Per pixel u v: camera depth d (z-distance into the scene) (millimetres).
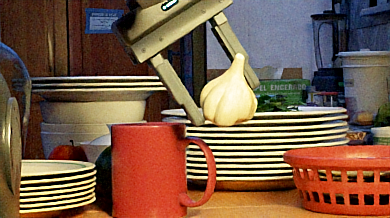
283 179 1276
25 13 6480
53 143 1446
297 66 4444
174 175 1076
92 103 1424
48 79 1397
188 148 1315
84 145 1267
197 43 4396
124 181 1073
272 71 4275
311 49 4448
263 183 1302
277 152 1268
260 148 1264
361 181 1053
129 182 1070
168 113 1335
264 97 1379
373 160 1041
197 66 4399
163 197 1069
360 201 1061
